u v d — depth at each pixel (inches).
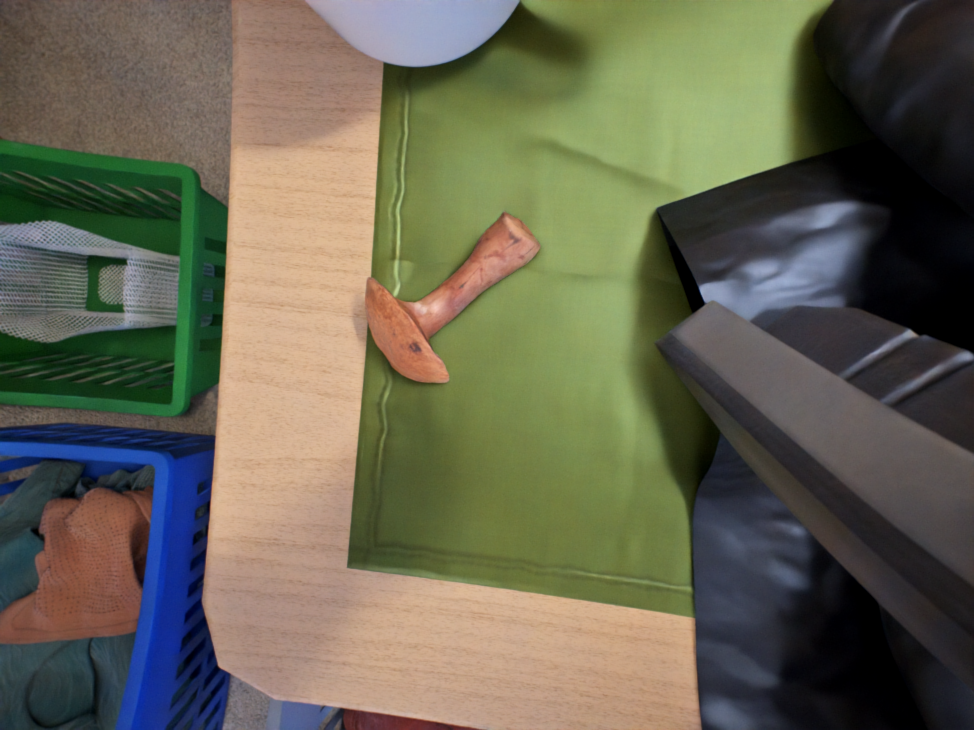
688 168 6.84
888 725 6.66
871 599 6.73
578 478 7.16
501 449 7.25
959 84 5.34
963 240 6.02
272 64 7.37
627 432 7.06
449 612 7.46
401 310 5.85
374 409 7.41
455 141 7.13
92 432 40.14
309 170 7.38
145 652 28.83
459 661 7.47
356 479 7.48
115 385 33.05
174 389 30.22
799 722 6.89
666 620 7.15
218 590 7.80
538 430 7.18
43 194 36.70
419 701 7.56
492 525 7.31
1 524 37.67
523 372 7.17
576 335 7.07
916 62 5.59
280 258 7.48
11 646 36.44
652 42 6.82
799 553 6.80
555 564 7.24
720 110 6.77
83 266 39.48
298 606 7.68
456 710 7.51
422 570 7.44
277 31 7.34
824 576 6.77
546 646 7.34
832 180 6.19
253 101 7.42
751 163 6.76
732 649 7.02
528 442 7.21
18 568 36.92
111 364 39.94
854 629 6.78
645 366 7.00
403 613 7.53
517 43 6.98
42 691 37.16
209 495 33.86
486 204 7.12
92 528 34.38
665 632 7.16
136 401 30.50
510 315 7.15
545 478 7.20
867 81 5.85
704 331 2.05
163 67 38.48
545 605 7.31
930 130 5.35
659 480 7.05
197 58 38.21
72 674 36.99
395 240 7.27
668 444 7.01
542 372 7.14
